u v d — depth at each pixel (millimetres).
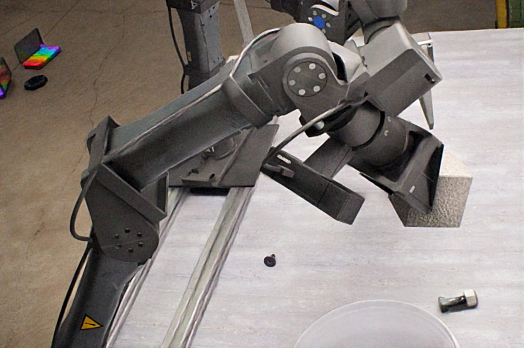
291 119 1620
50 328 2590
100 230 811
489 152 1402
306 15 1128
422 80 760
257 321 1197
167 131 773
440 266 1207
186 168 1478
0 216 3170
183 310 1205
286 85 741
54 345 906
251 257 1314
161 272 1330
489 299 1134
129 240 822
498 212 1274
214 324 1210
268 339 1163
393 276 1212
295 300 1215
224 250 1323
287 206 1401
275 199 1423
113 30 4385
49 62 4233
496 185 1328
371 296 1189
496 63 1628
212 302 1249
